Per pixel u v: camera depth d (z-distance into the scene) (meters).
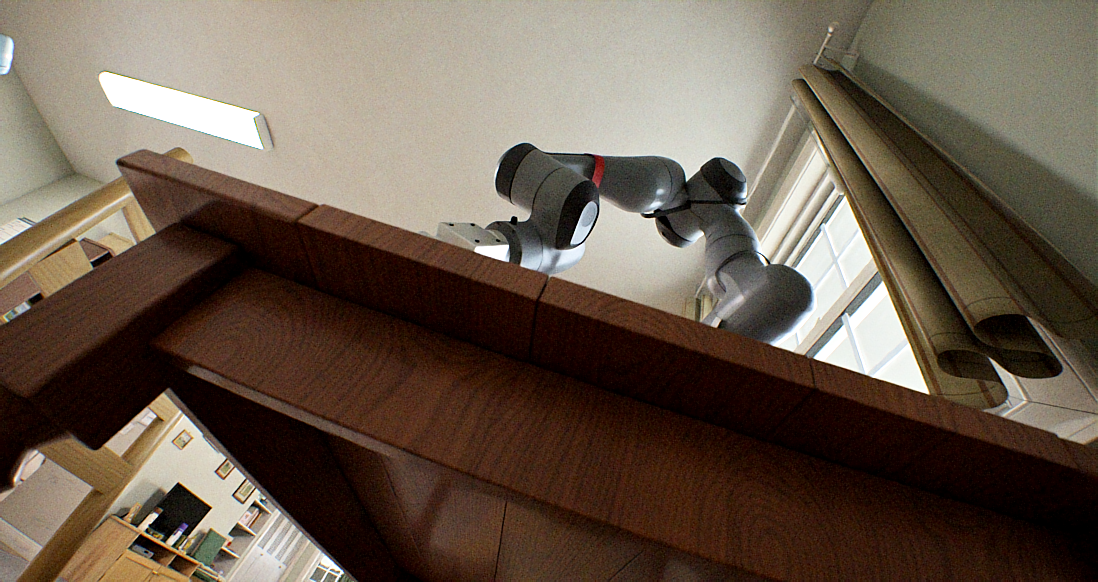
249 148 2.296
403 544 0.763
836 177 0.851
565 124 1.714
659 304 2.196
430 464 0.214
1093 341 0.391
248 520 5.424
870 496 0.233
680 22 1.373
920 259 0.511
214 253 0.264
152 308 0.227
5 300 2.212
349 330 0.261
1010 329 0.395
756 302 0.589
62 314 0.210
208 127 2.195
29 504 3.087
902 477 0.242
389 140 2.002
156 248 0.258
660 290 2.134
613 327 0.226
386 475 0.511
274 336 0.248
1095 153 0.439
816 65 1.230
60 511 3.115
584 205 0.580
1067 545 0.224
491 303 0.242
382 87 1.829
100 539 3.207
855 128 0.768
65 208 0.404
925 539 0.218
